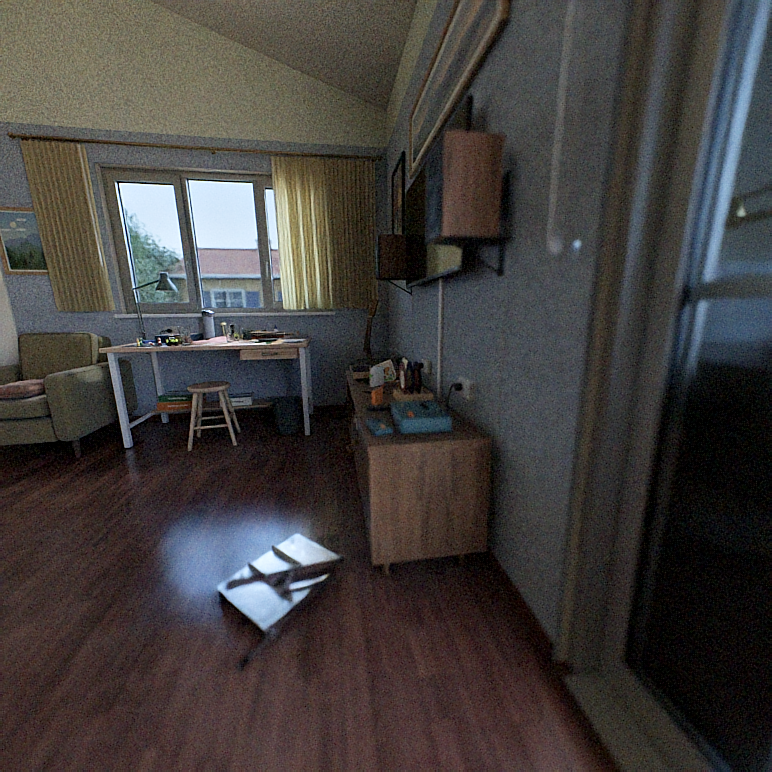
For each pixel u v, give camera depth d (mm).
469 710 859
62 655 1022
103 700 902
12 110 2608
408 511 1156
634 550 803
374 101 2893
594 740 801
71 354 2729
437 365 1874
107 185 2827
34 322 2905
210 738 815
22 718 871
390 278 2283
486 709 861
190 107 2761
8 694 926
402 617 1115
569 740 801
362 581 1264
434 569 1317
